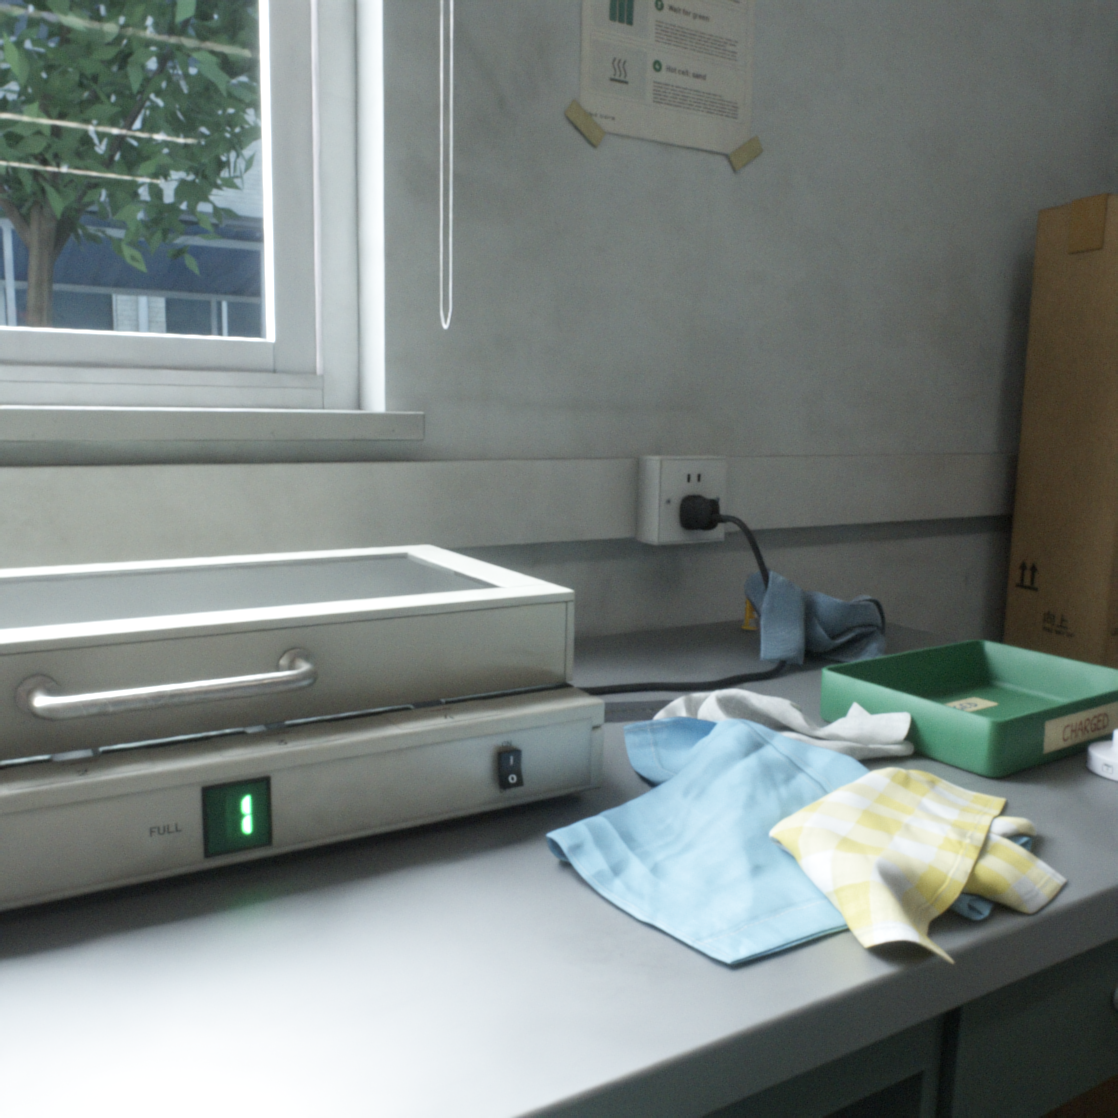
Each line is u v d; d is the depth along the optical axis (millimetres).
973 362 1273
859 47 1109
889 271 1177
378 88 857
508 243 927
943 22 1168
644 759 656
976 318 1265
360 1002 387
